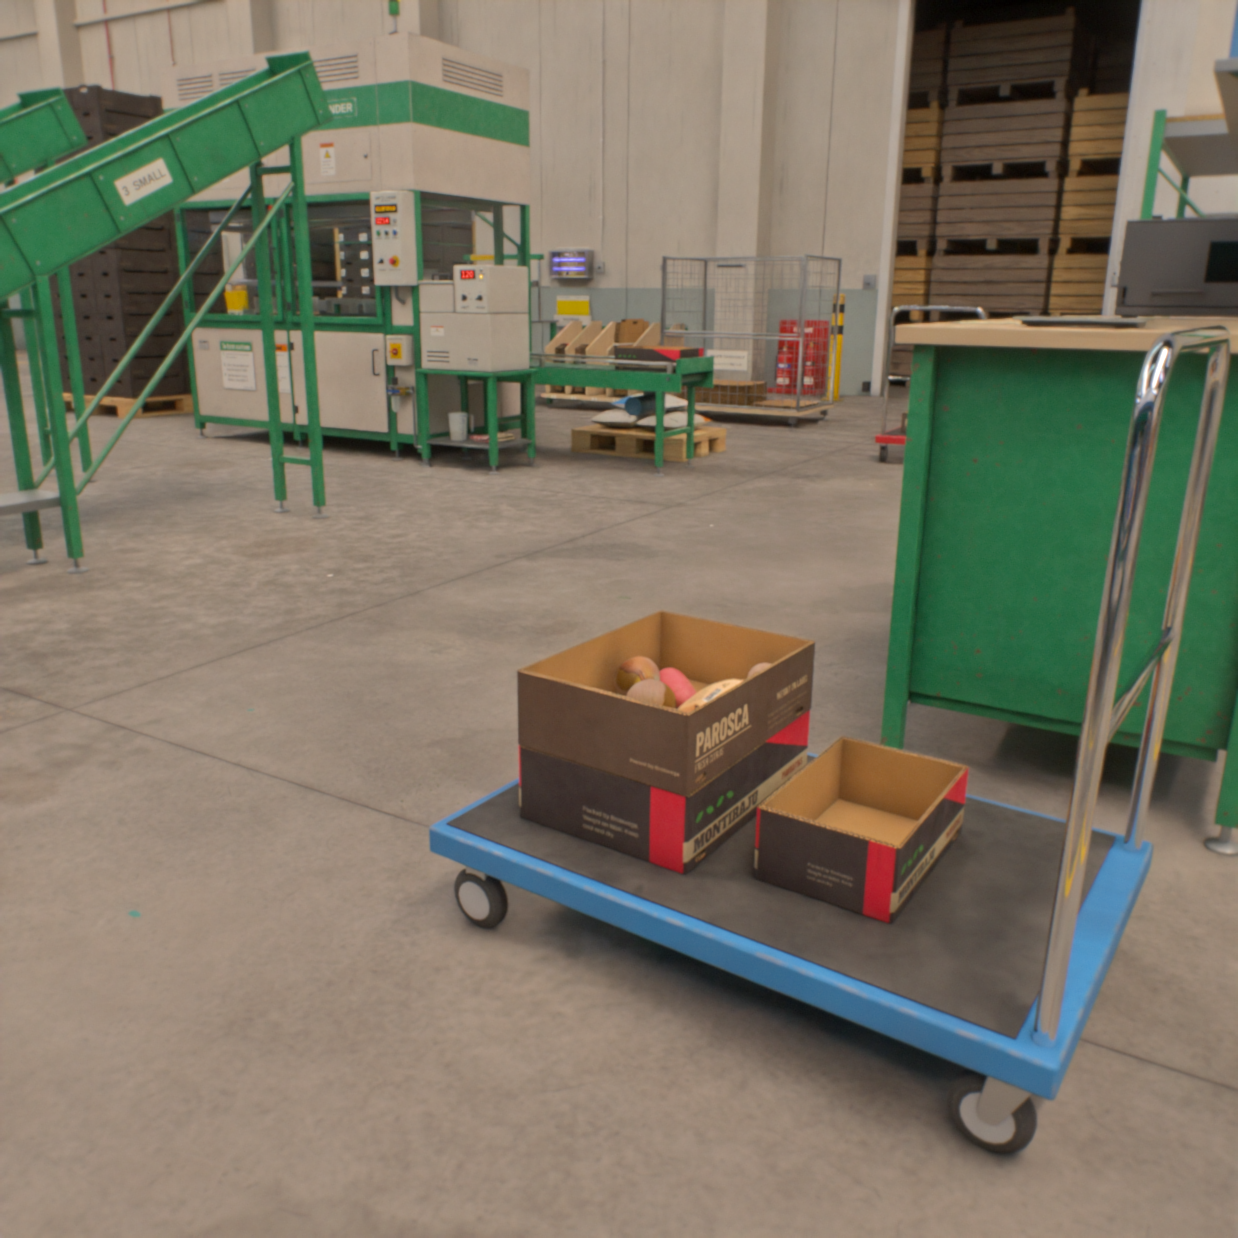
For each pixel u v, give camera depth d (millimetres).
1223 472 1802
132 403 8254
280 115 4189
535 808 1622
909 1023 1214
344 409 6432
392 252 5865
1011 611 2035
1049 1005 1142
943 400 2009
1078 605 1970
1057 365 1895
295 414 6683
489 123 6276
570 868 1501
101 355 8362
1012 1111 1187
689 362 5707
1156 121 3868
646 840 1511
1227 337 1300
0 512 3495
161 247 8331
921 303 11669
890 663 2141
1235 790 1869
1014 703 2073
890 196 10300
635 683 1730
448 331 5789
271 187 6345
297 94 4244
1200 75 3841
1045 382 1911
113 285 8097
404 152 5795
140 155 3707
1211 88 3834
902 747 2200
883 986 1250
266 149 4155
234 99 3988
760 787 1652
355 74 5842
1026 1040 1166
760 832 1455
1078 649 1988
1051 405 1915
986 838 1597
